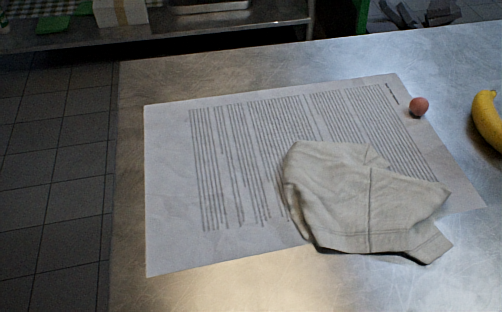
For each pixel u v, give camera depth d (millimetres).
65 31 2048
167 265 483
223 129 639
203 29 2105
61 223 1571
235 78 727
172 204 541
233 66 750
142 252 493
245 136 630
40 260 1466
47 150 1818
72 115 1974
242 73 737
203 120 651
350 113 674
